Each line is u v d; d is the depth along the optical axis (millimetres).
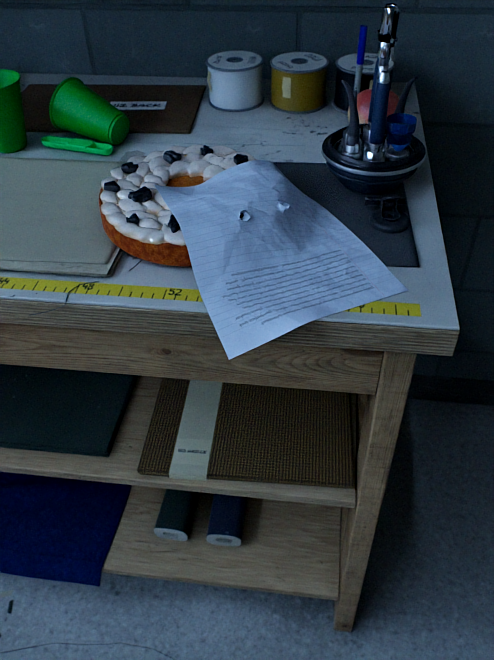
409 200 800
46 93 1094
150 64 1167
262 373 749
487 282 1411
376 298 650
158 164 796
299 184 834
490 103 1133
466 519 1435
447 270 685
